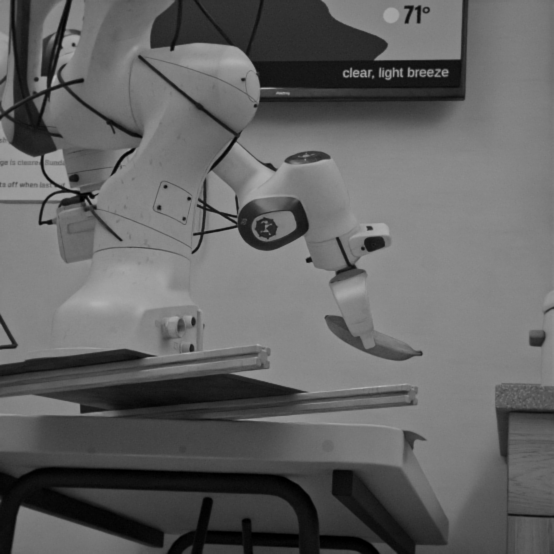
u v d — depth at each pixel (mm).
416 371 3021
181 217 1730
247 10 3169
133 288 1652
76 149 2115
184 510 2450
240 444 1765
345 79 3102
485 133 3112
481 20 3169
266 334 3083
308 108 3181
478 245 3061
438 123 3132
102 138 1791
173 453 1774
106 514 2520
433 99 3076
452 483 2960
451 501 2953
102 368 1572
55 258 3188
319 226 2412
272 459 1756
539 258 3036
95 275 1702
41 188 3226
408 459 1867
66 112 1791
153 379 1537
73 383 1598
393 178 3119
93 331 1605
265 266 3116
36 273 3186
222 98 1714
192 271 3137
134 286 1657
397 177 3118
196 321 1698
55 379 1624
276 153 3169
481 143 3108
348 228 2419
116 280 1669
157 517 2609
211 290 3122
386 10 3123
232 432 1770
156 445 1779
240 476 1889
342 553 2961
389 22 3116
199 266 3137
